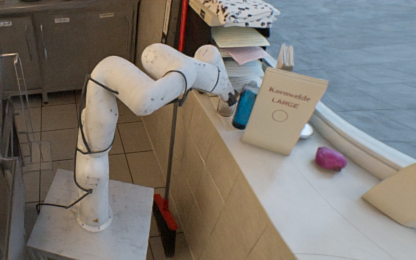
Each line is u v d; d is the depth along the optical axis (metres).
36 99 2.648
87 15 2.137
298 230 0.792
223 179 1.149
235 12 1.063
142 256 0.915
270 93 0.912
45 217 1.042
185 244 1.571
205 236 1.349
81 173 0.833
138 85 0.655
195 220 1.462
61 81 2.428
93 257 0.923
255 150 1.028
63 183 1.150
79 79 2.432
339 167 0.912
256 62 1.202
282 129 0.955
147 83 0.653
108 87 0.724
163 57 0.715
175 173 1.711
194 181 1.443
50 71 2.362
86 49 2.275
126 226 0.999
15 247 0.802
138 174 1.958
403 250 0.784
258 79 1.226
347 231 0.797
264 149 1.028
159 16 1.729
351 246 0.772
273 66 1.323
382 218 0.833
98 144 0.766
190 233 1.540
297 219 0.815
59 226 1.012
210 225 1.289
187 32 1.352
